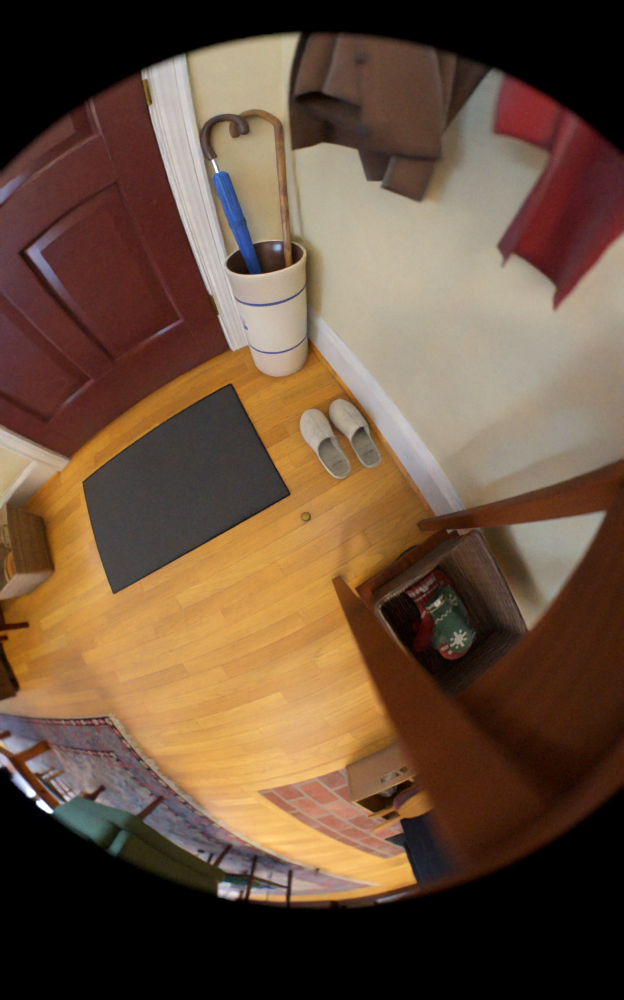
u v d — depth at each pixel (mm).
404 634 513
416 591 501
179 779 434
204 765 489
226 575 734
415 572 469
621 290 92
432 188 204
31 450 605
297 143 146
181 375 932
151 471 815
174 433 856
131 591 697
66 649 580
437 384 501
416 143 101
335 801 448
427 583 505
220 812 370
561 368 230
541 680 74
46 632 585
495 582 455
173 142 169
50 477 779
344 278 555
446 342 410
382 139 103
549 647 91
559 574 363
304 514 752
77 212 191
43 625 592
